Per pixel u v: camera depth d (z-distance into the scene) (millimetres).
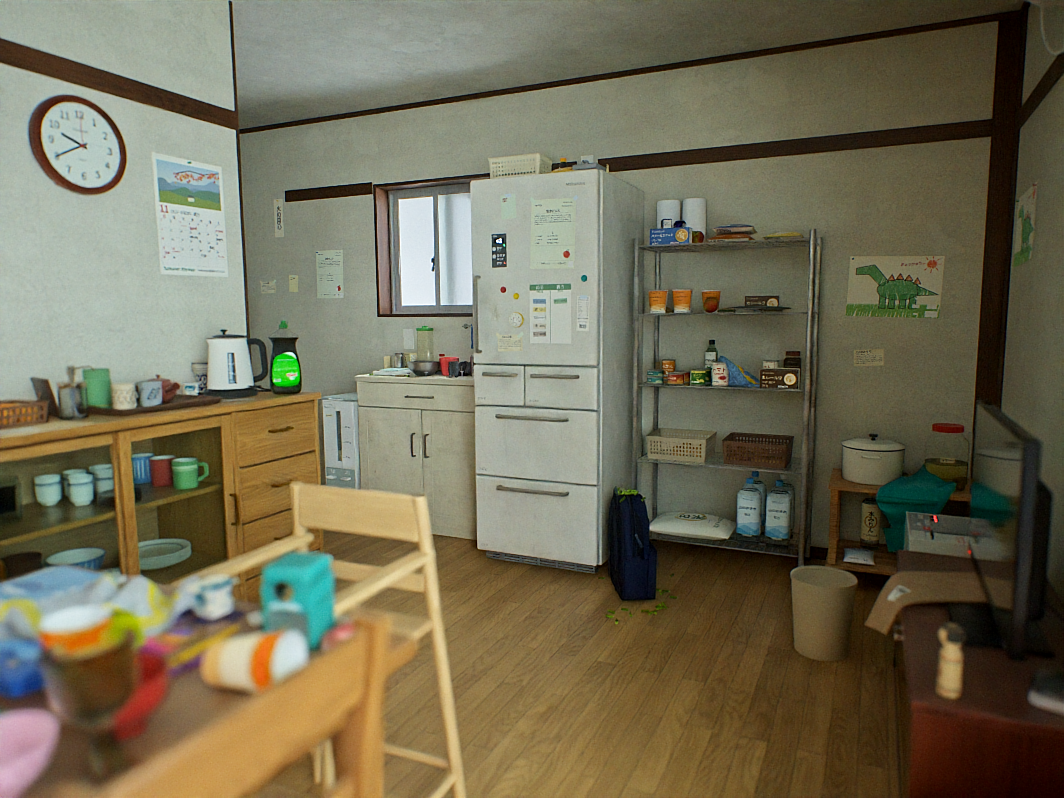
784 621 2818
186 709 903
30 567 2074
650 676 2396
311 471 2750
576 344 3180
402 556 3614
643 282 3745
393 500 1579
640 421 3778
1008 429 1562
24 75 2157
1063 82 2251
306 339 4716
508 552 3440
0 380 2133
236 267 2899
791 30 3149
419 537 1567
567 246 3142
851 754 1965
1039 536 1483
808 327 3065
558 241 3157
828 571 2635
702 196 3574
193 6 2670
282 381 2685
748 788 1827
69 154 2257
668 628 2762
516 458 3366
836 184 3320
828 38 3243
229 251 2864
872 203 3267
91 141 2317
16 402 2044
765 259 3484
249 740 691
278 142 4635
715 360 3514
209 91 2748
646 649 2590
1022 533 1411
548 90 3845
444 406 3806
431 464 3877
